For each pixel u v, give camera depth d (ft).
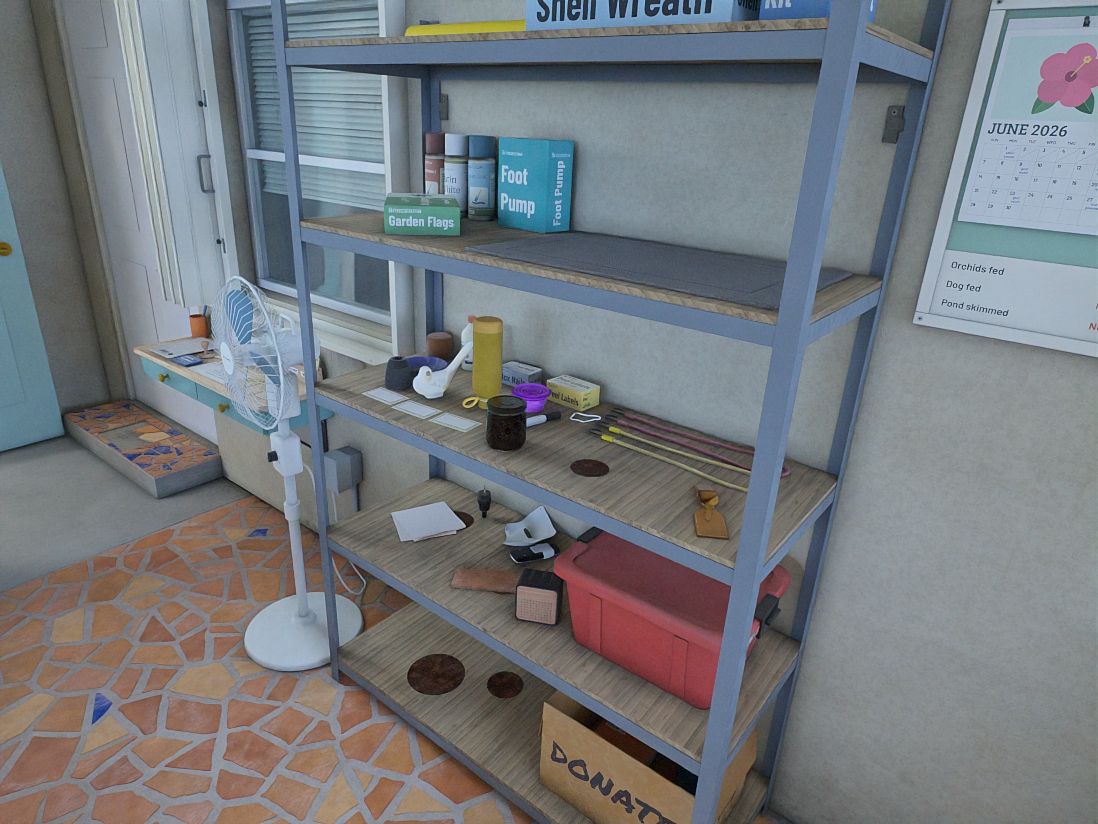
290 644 7.358
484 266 4.297
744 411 5.107
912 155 3.919
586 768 5.290
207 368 8.604
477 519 6.732
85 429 11.366
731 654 3.927
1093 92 3.422
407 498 7.040
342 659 6.899
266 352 6.525
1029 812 4.619
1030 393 3.978
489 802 5.897
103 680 6.946
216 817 5.669
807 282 3.114
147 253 10.716
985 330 3.977
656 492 4.445
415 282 6.932
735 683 3.978
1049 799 4.518
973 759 4.755
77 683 6.895
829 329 3.575
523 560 6.051
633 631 4.743
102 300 11.968
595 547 5.148
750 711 4.660
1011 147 3.677
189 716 6.585
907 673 4.880
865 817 5.404
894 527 4.660
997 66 3.625
